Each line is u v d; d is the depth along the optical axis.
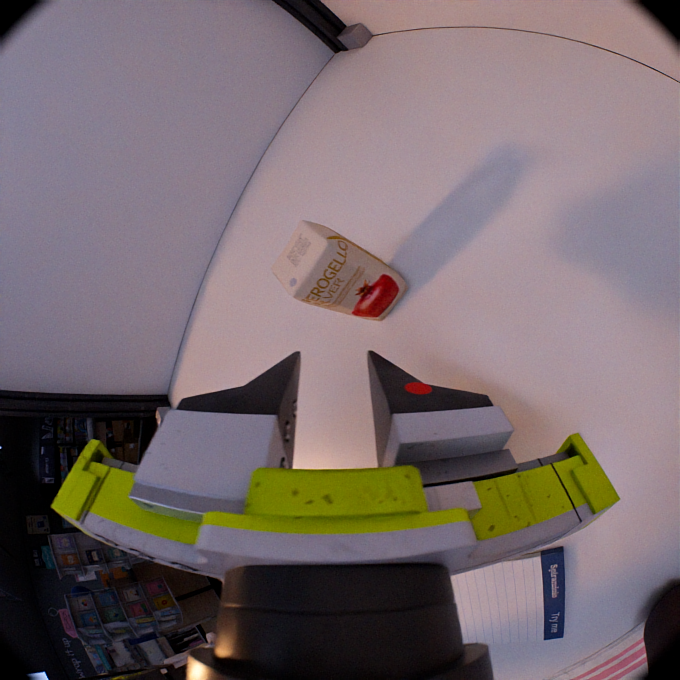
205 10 0.166
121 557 1.344
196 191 0.382
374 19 0.226
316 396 0.276
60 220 0.251
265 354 0.337
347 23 0.255
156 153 0.298
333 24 0.256
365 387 0.240
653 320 0.098
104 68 0.152
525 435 0.152
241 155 0.387
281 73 0.314
